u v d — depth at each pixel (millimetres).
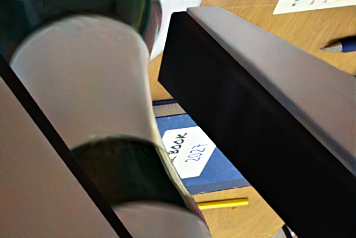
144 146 94
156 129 99
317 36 761
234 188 984
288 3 701
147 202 87
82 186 73
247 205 1094
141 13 108
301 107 87
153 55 126
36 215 67
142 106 100
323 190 83
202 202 1046
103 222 68
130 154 92
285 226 3566
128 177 89
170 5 117
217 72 94
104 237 67
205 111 97
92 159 91
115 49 102
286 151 86
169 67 102
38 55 102
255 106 89
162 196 88
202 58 96
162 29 119
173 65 101
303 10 716
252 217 1139
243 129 92
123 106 97
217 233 1161
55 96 99
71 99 98
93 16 103
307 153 84
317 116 86
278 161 87
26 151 74
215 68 94
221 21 100
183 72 100
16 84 83
